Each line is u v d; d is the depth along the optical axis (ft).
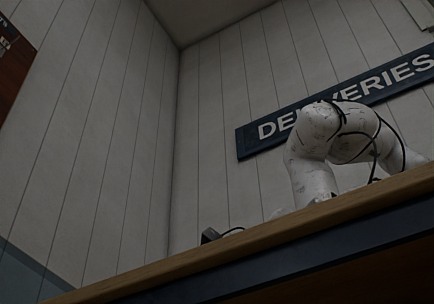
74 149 5.031
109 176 5.443
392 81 5.813
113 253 4.941
